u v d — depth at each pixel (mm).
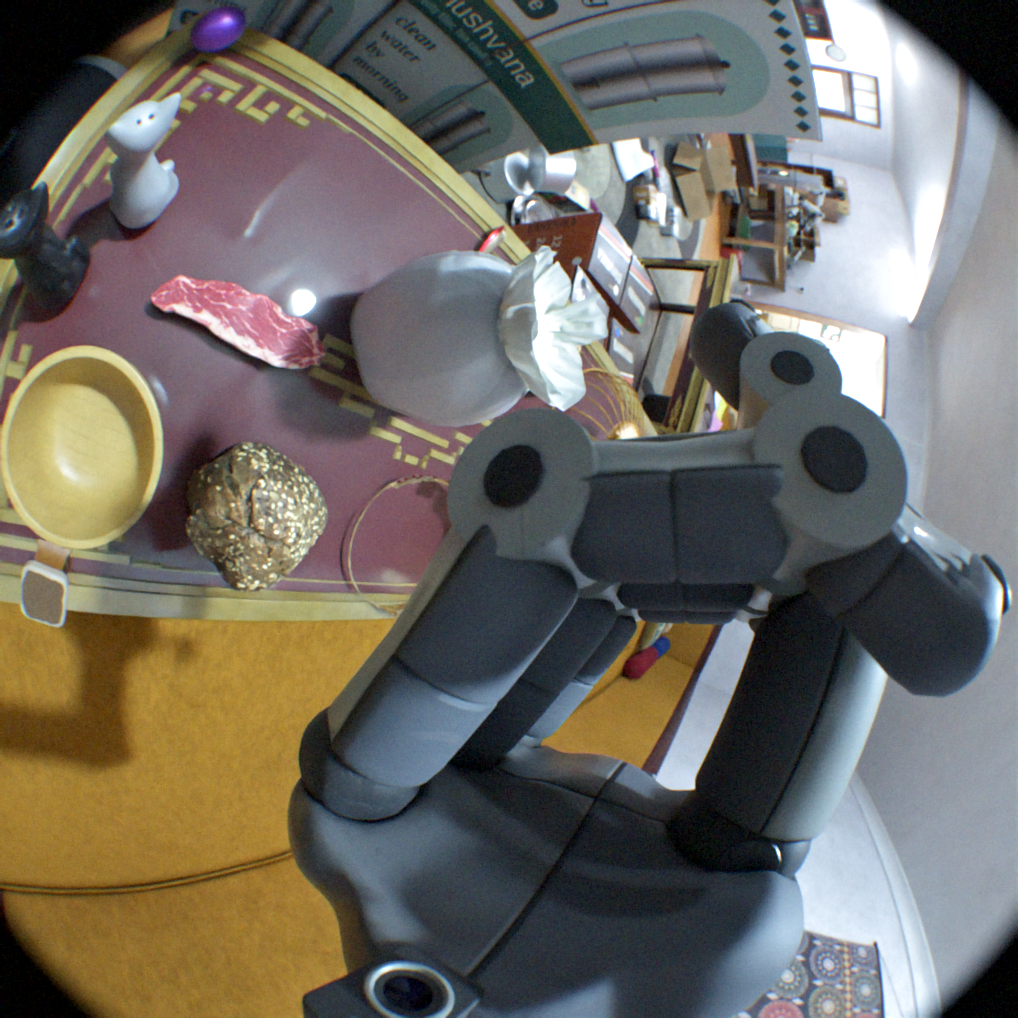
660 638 3271
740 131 154
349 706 52
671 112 168
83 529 110
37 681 146
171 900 236
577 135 240
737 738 50
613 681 2385
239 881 389
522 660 51
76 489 115
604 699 2058
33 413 69
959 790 508
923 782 826
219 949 205
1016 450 676
